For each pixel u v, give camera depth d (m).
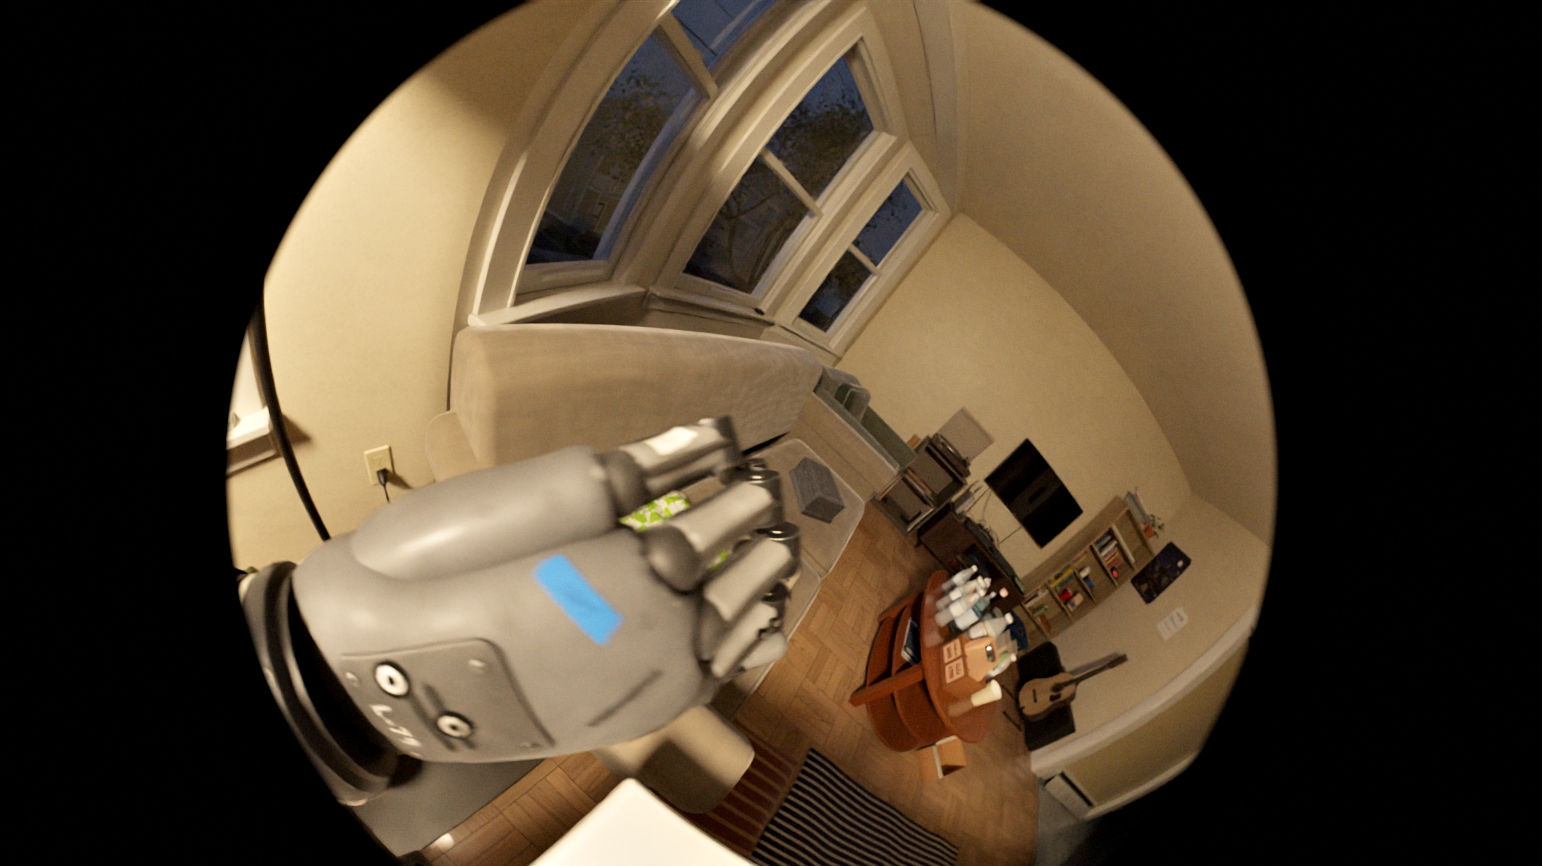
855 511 1.658
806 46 0.605
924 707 1.163
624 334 0.719
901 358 2.872
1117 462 2.015
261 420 0.155
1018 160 1.001
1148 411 1.720
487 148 0.279
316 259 0.153
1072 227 1.122
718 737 0.413
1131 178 0.445
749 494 0.098
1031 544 2.647
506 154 0.318
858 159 1.504
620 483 0.062
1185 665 0.821
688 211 1.110
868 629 1.740
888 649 1.555
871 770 1.075
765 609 0.113
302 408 0.257
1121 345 1.577
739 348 1.130
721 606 0.081
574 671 0.052
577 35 0.188
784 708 1.143
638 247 1.018
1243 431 0.548
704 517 0.082
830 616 1.658
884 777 1.068
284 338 0.163
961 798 1.095
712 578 0.088
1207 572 1.004
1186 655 0.859
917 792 1.055
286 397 0.212
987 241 2.133
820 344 2.677
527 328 0.528
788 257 1.920
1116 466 2.028
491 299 0.543
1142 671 1.191
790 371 1.440
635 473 0.064
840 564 2.031
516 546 0.051
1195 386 0.905
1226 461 0.819
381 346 0.372
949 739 1.236
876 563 2.280
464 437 0.499
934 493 2.950
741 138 0.926
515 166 0.357
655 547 0.067
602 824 0.192
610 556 0.060
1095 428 2.086
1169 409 1.373
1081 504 2.299
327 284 0.199
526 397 0.494
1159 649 1.150
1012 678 2.251
